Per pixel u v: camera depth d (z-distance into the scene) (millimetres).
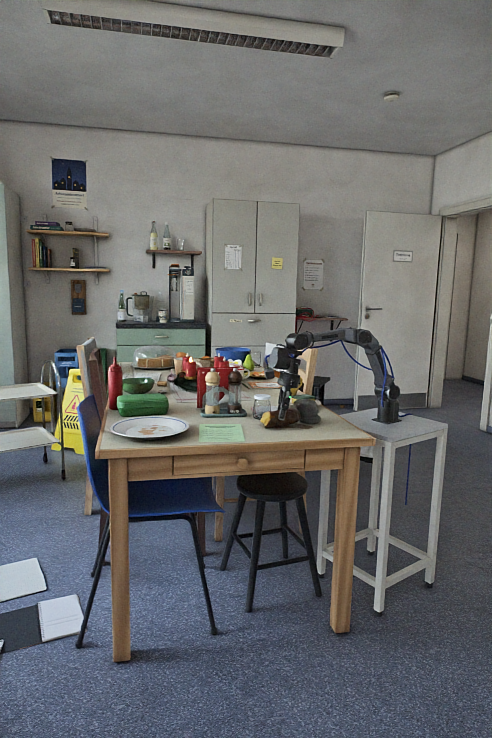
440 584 2123
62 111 4109
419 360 5237
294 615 1901
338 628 1796
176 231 4801
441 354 5296
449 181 4981
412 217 4950
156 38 2870
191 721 1427
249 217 4472
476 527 2647
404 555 2351
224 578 2134
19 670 1602
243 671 1618
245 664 1648
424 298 5134
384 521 1839
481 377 6808
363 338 1851
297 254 4616
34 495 2934
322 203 5050
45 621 1819
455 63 3105
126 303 4709
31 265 4586
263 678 1590
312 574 2015
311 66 3188
